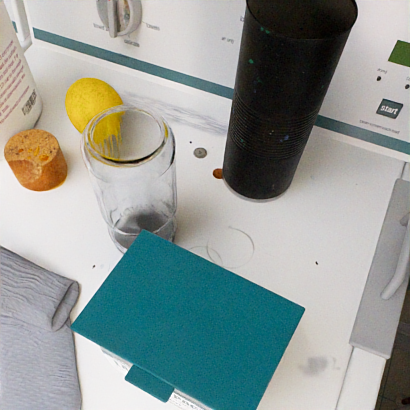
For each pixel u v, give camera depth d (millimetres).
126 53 557
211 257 457
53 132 532
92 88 463
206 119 546
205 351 288
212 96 556
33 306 404
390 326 416
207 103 558
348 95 487
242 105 383
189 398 302
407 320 1243
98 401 389
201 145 526
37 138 474
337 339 419
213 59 517
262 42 318
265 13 362
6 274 397
